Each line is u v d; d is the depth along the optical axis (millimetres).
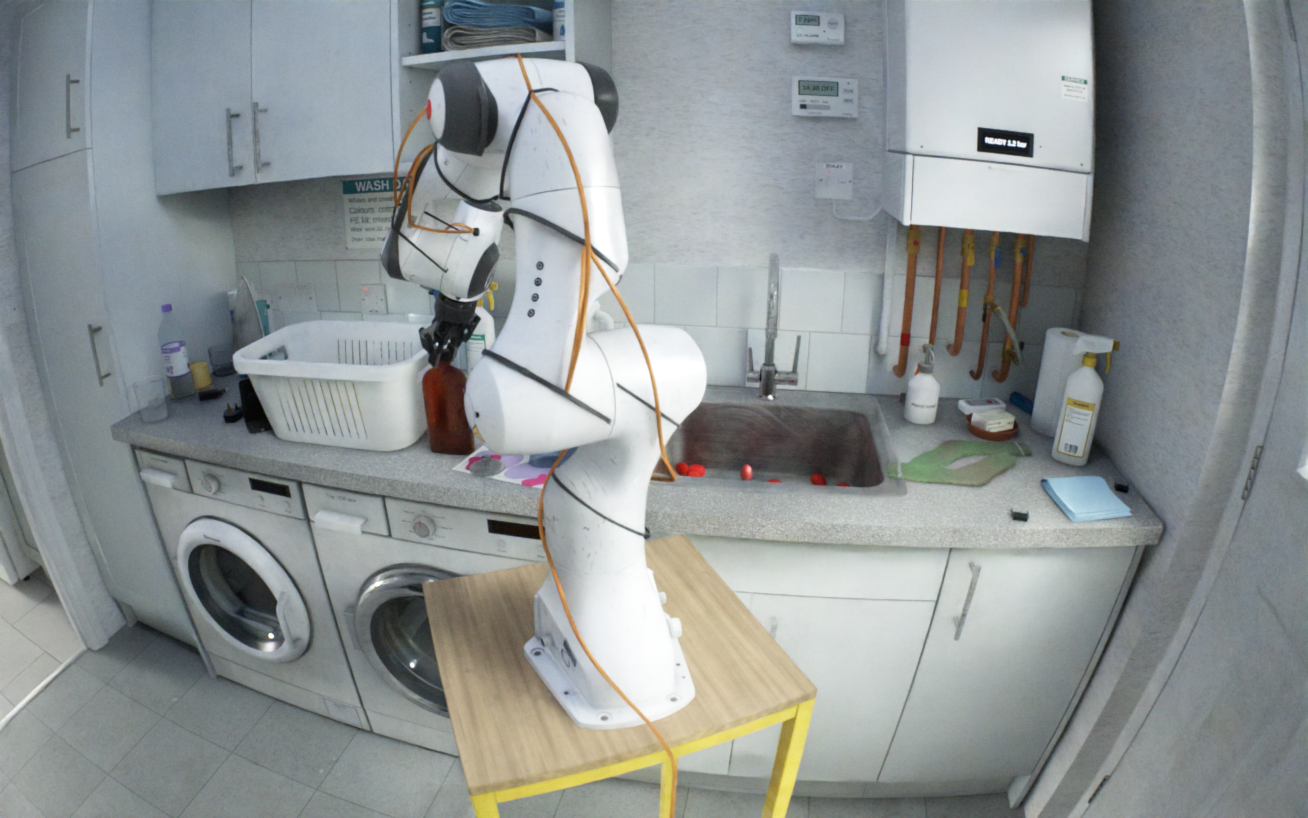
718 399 1607
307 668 1597
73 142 1296
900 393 1602
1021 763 1207
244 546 1445
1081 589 1055
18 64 1280
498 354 631
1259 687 626
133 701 1571
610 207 652
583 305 585
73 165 1315
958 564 1095
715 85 1490
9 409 1475
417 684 1467
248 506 1443
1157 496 1008
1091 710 1084
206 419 1503
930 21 1083
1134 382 1149
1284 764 447
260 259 1902
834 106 1417
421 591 1328
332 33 1312
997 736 1195
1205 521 882
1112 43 1147
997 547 1028
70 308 1464
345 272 1836
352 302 1860
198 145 1471
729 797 1456
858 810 1366
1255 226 728
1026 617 1097
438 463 1313
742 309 1629
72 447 1644
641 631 701
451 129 680
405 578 1340
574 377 637
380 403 1300
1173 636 954
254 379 1335
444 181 881
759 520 1107
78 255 1400
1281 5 570
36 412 1595
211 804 1285
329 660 1558
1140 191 1112
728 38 1450
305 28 1320
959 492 1144
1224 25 699
